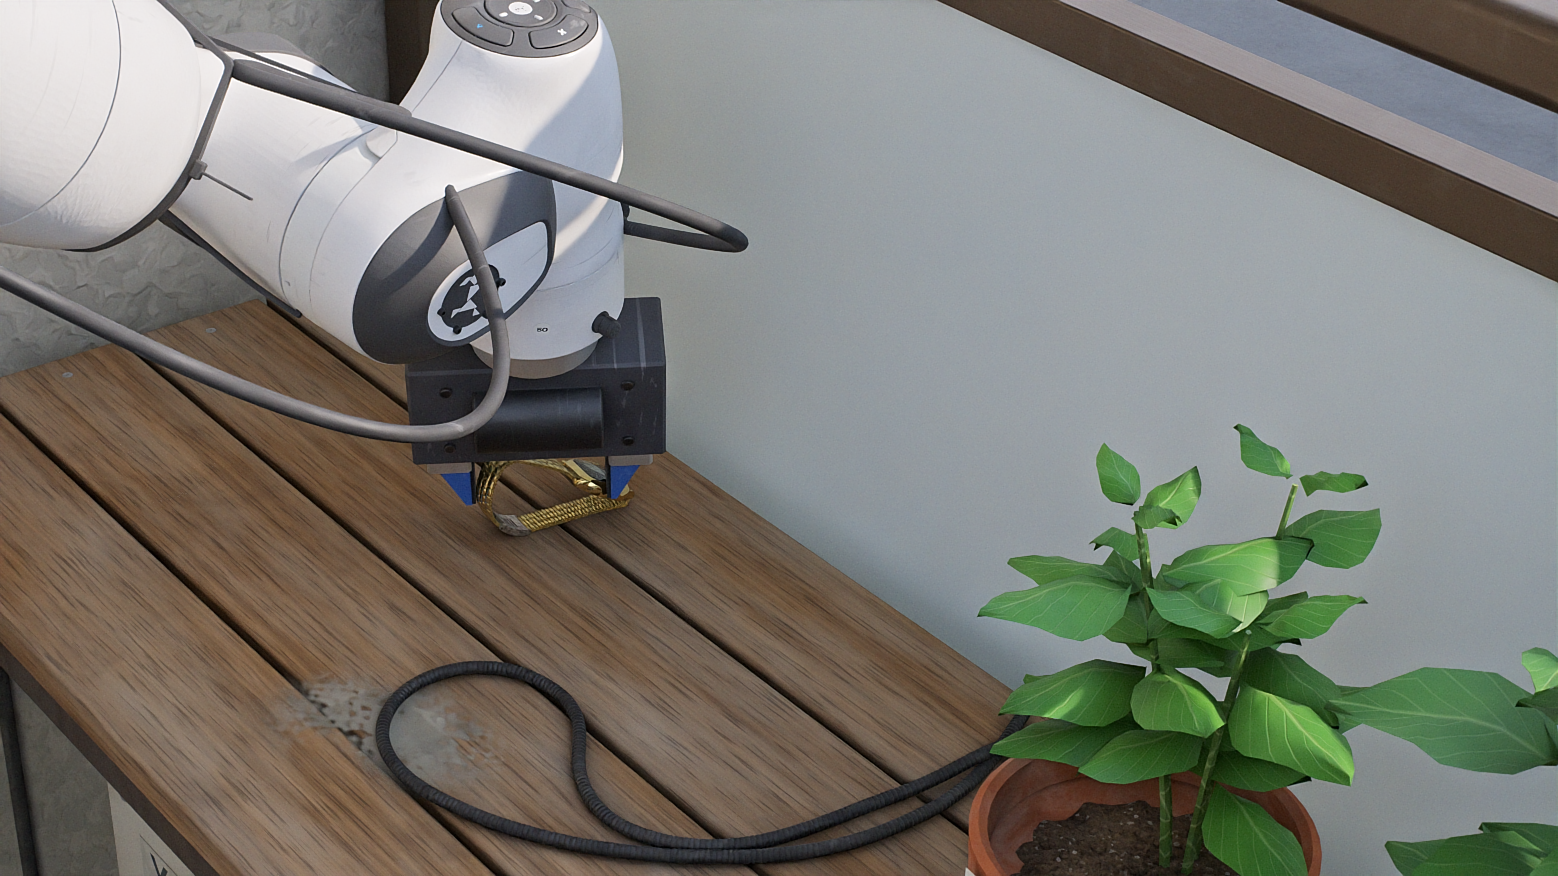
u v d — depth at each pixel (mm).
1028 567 1035
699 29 1417
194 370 936
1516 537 1076
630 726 1274
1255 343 1160
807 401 1442
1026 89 1227
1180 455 1220
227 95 1186
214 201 1189
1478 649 1111
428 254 1150
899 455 1391
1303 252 1121
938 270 1318
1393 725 870
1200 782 1079
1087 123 1202
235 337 1594
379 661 1315
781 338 1443
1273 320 1147
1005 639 1366
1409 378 1096
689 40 1427
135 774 1252
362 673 1306
